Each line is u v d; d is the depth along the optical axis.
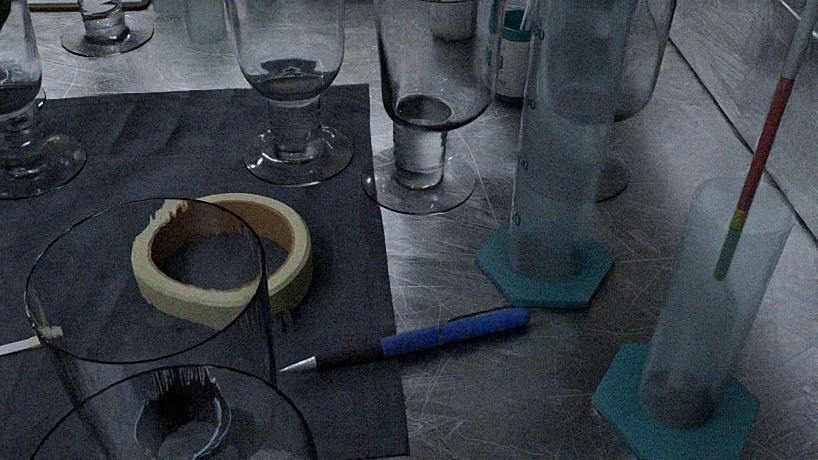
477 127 0.585
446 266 0.476
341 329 0.435
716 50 0.605
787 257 0.483
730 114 0.590
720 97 0.603
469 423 0.393
